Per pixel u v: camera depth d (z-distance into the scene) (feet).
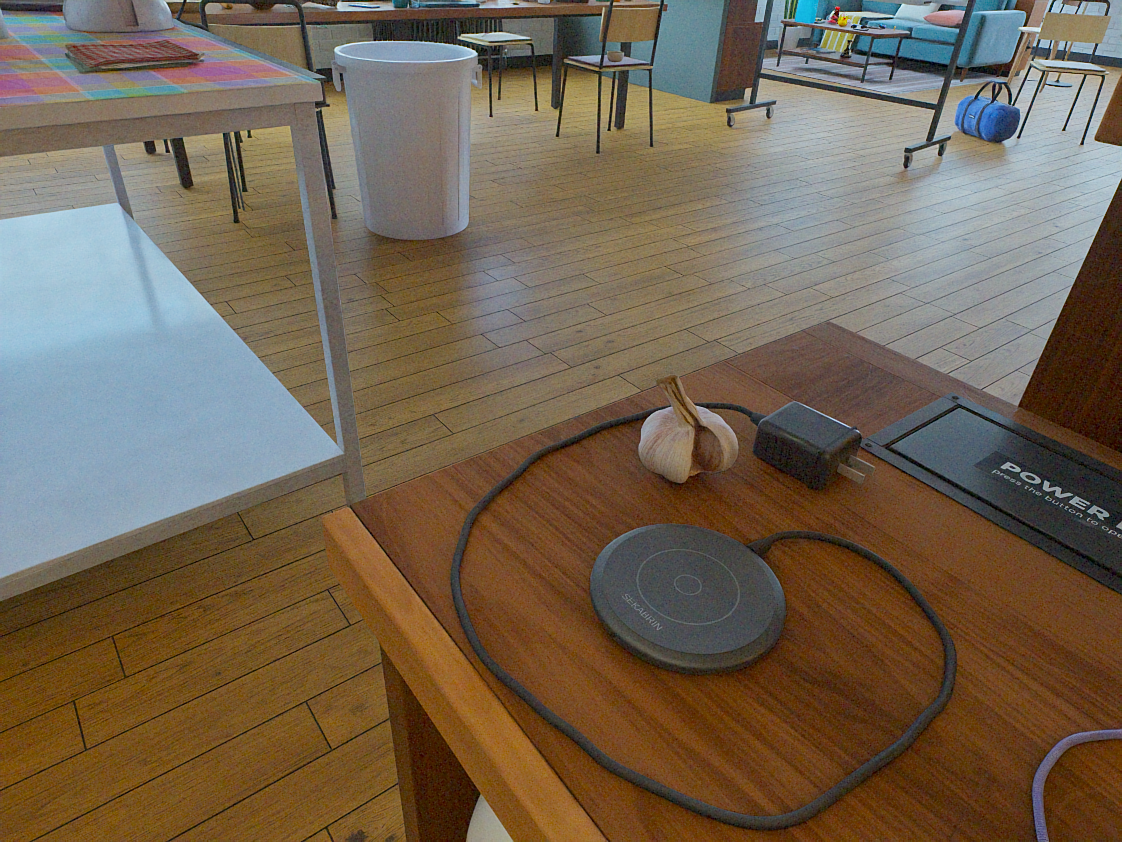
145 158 13.107
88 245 7.754
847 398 1.777
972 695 1.090
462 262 9.756
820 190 13.197
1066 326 1.680
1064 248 11.188
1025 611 1.232
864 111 19.368
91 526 4.282
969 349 8.273
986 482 1.513
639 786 0.949
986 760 1.004
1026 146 16.771
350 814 3.726
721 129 16.918
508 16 14.417
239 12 10.963
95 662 4.407
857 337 2.051
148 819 3.665
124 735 4.028
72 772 3.846
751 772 0.976
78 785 3.791
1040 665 1.141
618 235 10.851
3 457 4.774
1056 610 1.237
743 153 15.173
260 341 7.752
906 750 1.012
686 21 19.175
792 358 1.933
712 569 1.237
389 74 9.087
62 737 4.004
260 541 5.305
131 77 3.649
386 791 3.831
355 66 9.096
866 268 10.173
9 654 4.428
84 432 5.034
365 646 4.583
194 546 5.237
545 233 10.793
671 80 20.167
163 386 5.554
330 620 4.740
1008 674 1.124
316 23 12.450
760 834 0.909
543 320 8.434
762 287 9.480
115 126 3.328
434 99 9.375
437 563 1.268
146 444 4.951
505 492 1.432
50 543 4.156
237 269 9.266
